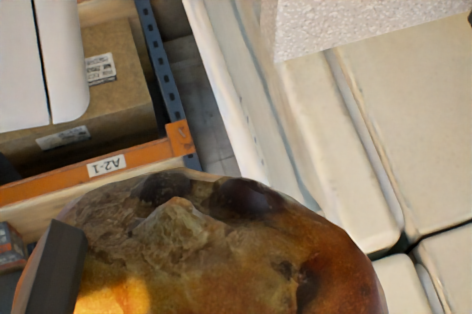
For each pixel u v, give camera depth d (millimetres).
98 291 135
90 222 148
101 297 135
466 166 567
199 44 666
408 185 561
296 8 472
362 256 149
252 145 618
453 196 557
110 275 135
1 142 1520
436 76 602
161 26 1996
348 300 138
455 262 534
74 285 119
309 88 599
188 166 1389
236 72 886
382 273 532
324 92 597
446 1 530
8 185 1378
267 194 140
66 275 119
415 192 559
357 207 554
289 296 130
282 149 711
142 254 134
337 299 137
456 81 600
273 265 130
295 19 485
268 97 701
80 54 624
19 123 617
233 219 141
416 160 570
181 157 1404
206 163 1940
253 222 138
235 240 131
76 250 127
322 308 135
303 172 634
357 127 596
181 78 2052
